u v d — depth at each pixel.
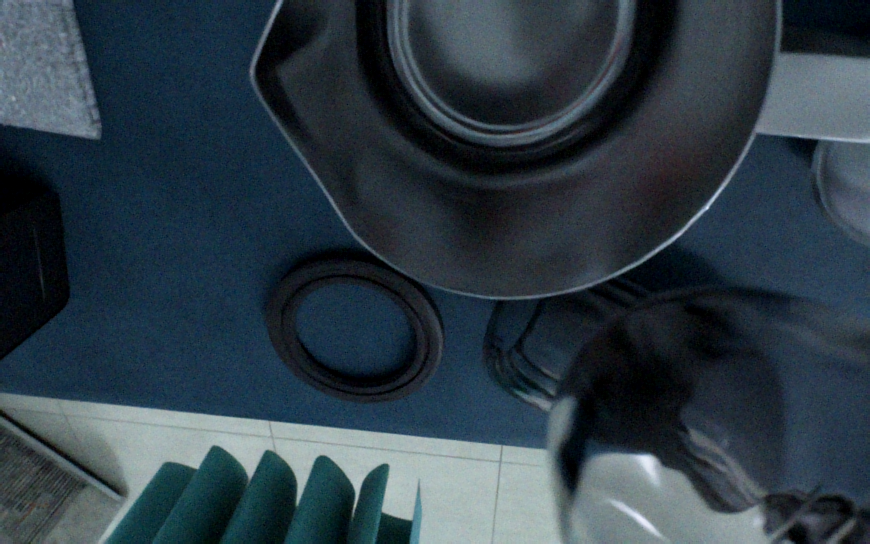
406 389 0.269
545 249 0.132
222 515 0.904
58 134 0.228
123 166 0.232
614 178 0.145
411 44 0.190
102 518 1.526
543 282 0.118
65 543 1.429
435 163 0.181
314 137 0.112
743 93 0.097
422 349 0.254
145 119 0.219
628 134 0.159
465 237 0.140
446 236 0.138
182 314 0.272
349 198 0.119
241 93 0.209
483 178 0.183
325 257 0.238
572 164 0.176
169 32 0.200
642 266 0.225
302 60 0.119
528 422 0.279
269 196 0.230
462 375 0.268
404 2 0.184
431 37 0.188
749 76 0.095
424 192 0.156
